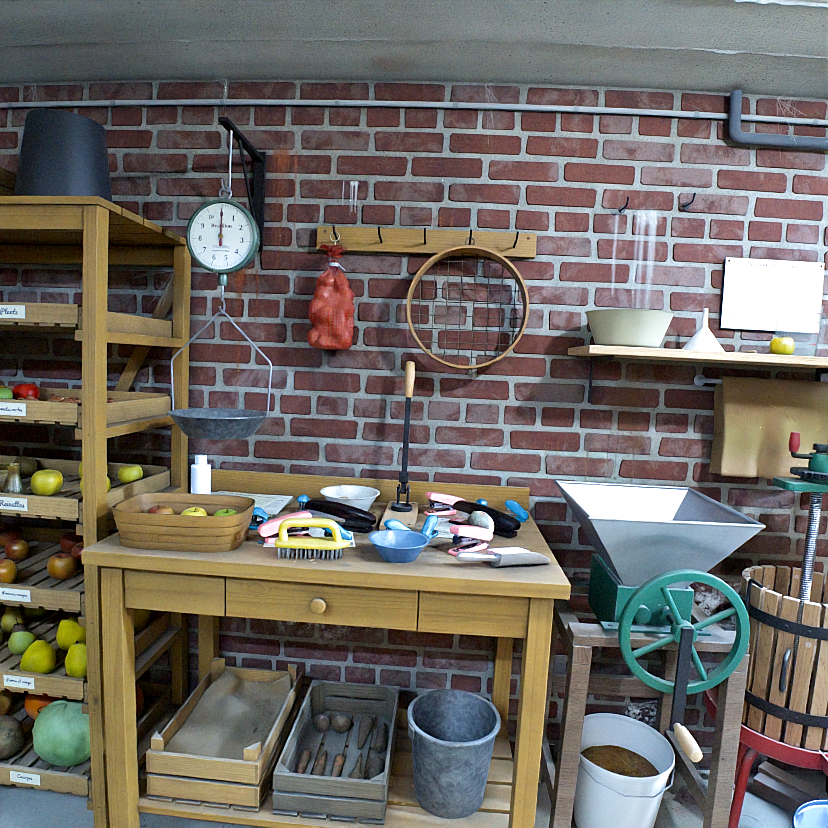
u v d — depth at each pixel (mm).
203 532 1216
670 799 1676
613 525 1291
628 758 1615
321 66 1620
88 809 1382
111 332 1340
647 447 1733
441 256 1643
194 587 1229
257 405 1790
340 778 1309
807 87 1564
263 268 1753
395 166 1706
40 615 1743
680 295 1690
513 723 1831
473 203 1705
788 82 1547
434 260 1642
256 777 1313
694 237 1673
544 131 1675
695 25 1322
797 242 1657
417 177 1708
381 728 1629
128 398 1750
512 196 1693
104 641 1242
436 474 1777
